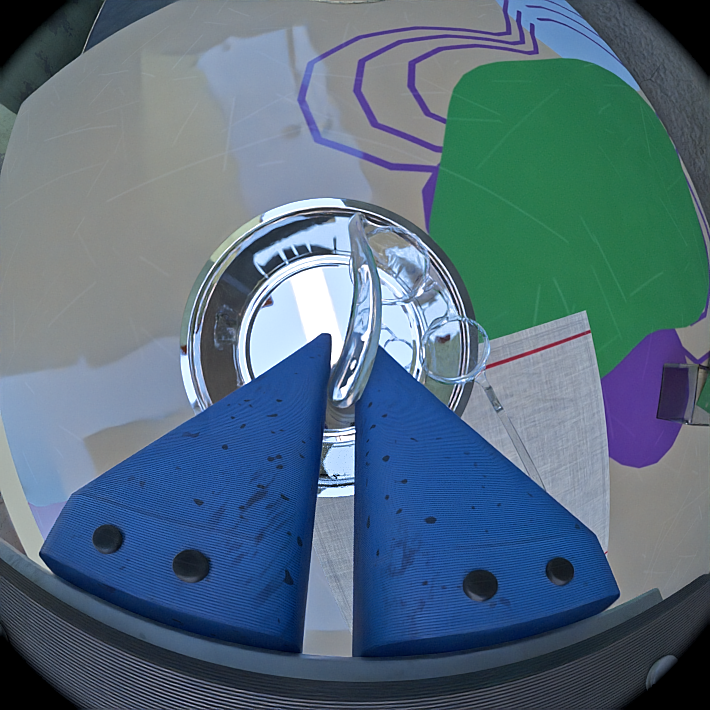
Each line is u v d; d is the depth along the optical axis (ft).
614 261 1.204
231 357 1.132
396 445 0.190
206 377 0.980
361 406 0.249
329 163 1.206
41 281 1.202
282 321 1.184
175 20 1.216
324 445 1.146
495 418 1.195
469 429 0.209
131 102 1.210
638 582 1.189
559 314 1.201
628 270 1.203
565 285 1.202
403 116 1.208
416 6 1.216
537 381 1.196
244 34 1.213
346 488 0.918
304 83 1.209
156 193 1.205
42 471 1.193
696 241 1.206
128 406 1.197
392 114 1.208
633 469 1.196
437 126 1.208
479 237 1.203
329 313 1.184
